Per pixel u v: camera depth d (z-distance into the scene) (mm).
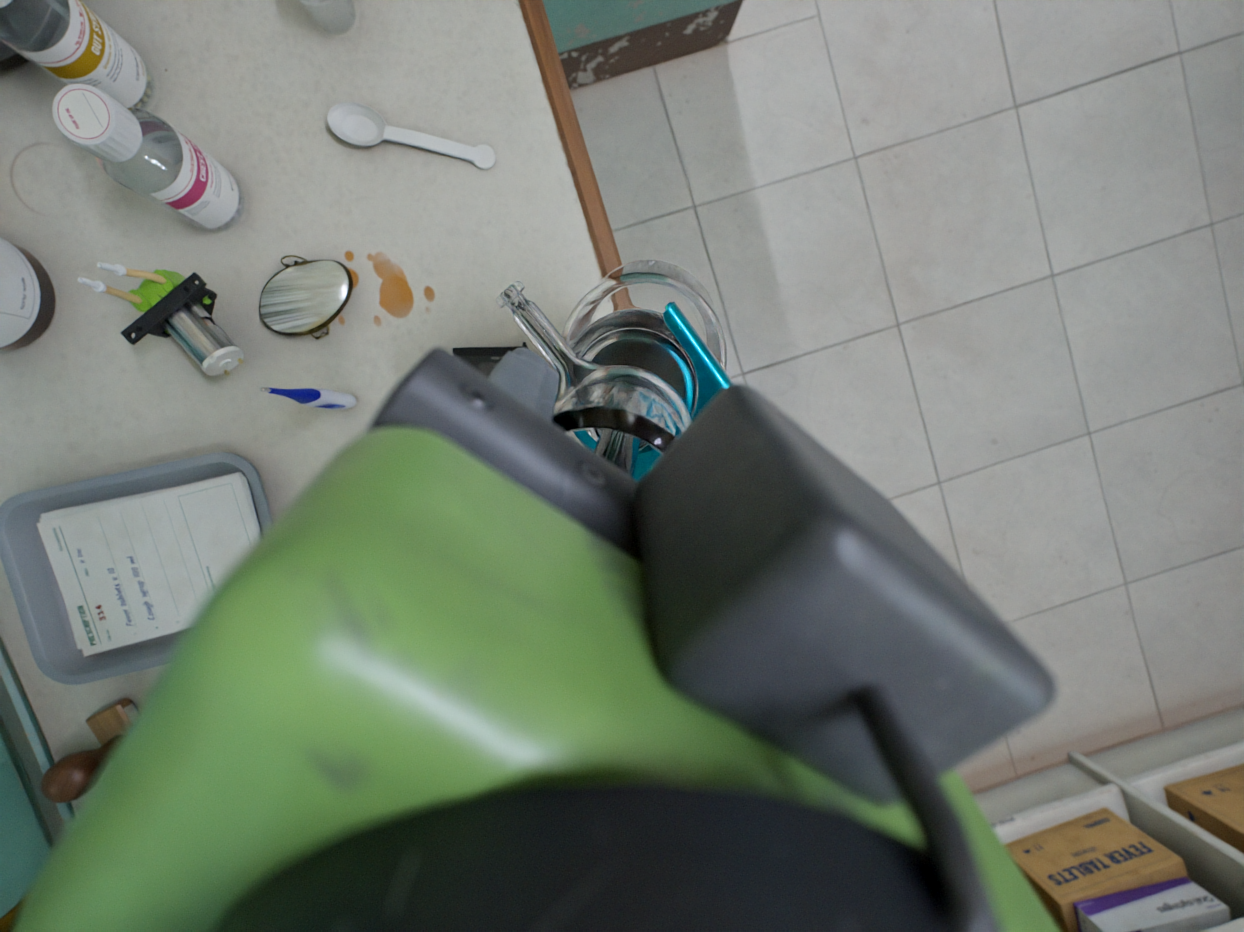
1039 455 1428
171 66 416
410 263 437
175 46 416
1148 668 1489
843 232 1356
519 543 51
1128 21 1363
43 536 426
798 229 1349
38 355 425
